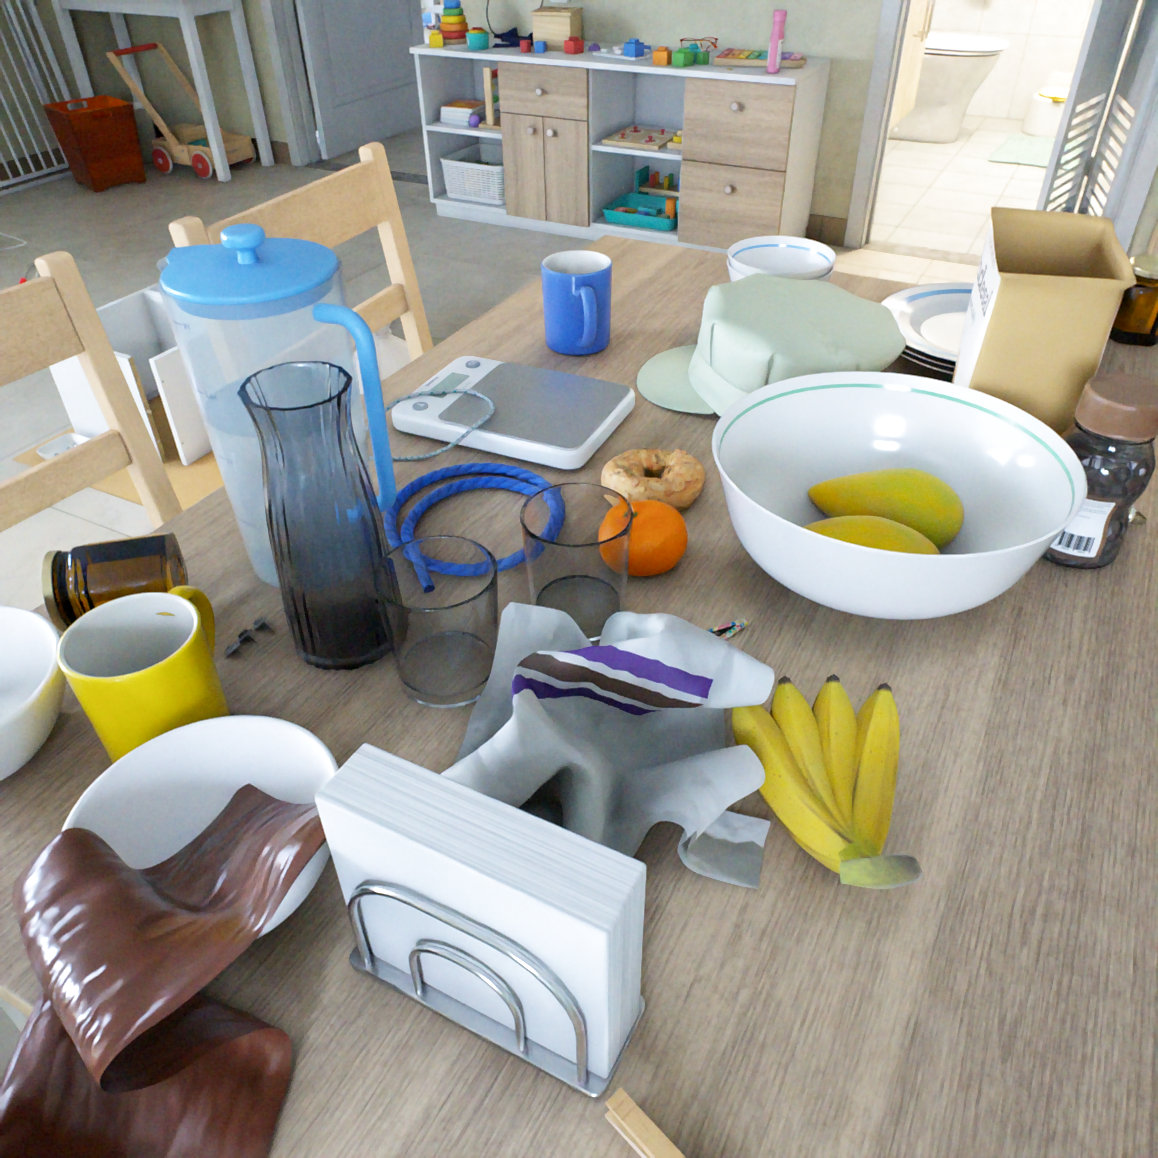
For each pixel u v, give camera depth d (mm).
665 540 714
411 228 3755
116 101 4220
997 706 627
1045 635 683
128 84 4262
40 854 467
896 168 4354
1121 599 714
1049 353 751
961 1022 460
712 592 727
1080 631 686
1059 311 731
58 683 574
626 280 1251
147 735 551
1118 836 544
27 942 437
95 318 1044
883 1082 438
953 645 675
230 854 484
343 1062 449
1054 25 4779
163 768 528
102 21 4477
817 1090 436
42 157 4400
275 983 480
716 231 3312
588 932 365
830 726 561
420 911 428
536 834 396
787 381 766
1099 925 500
